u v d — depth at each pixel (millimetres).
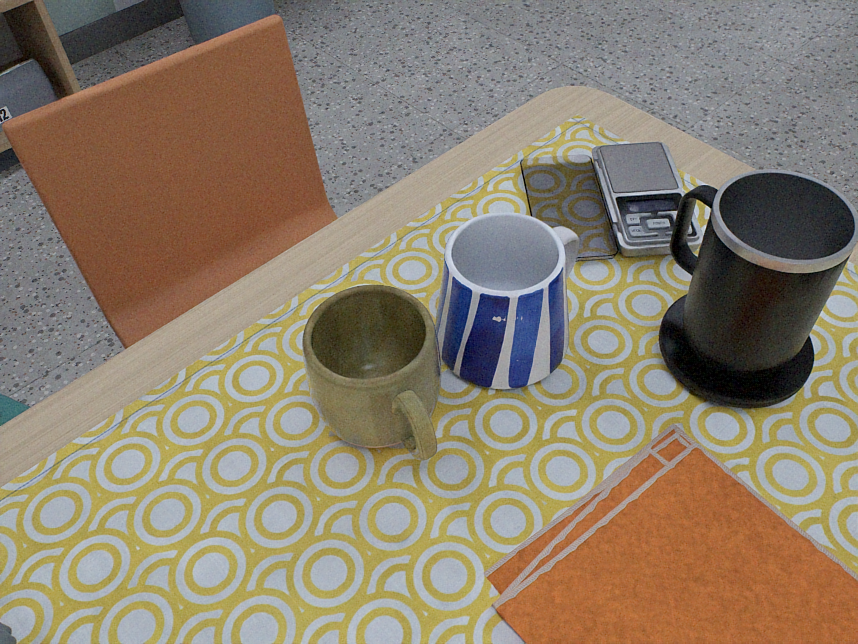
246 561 511
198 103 957
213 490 545
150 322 1040
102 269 991
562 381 592
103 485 551
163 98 928
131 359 622
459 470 547
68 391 605
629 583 488
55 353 1554
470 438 563
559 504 528
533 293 524
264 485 546
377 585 498
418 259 679
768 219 551
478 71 2118
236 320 644
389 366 591
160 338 635
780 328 514
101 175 930
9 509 542
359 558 510
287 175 1086
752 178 524
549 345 567
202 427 578
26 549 522
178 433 576
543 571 495
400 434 534
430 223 707
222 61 949
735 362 547
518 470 546
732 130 1916
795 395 576
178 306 1056
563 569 495
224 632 483
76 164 906
